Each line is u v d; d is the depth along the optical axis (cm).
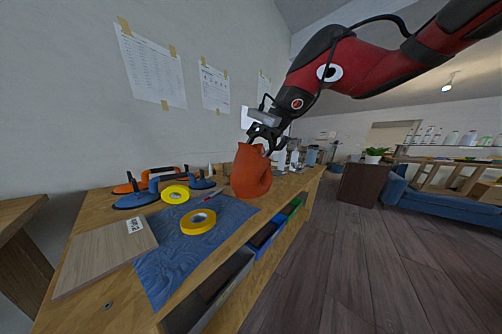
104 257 18.0
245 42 78.6
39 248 39.3
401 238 106.7
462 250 95.8
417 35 16.9
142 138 51.8
